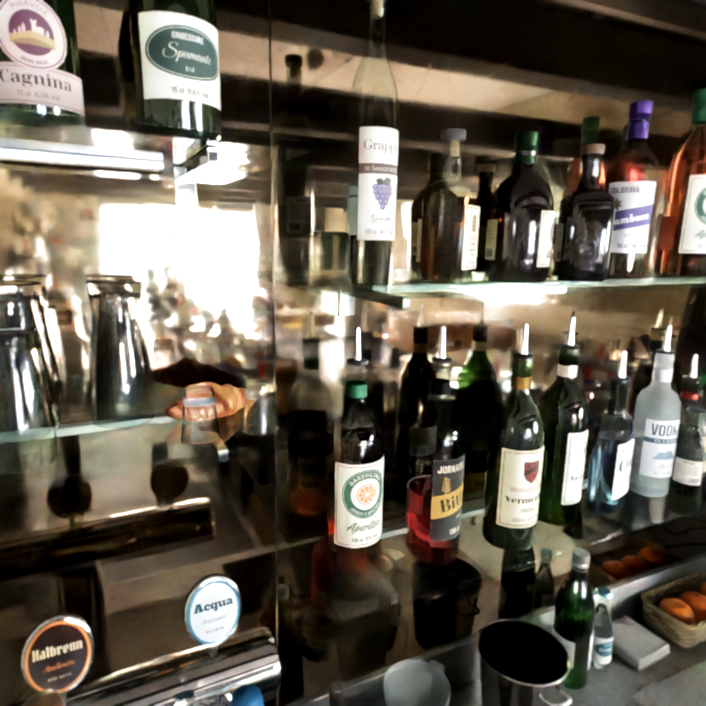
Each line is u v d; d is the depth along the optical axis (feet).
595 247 2.756
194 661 2.093
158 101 1.795
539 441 2.743
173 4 1.739
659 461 3.439
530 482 2.768
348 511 2.567
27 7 1.621
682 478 3.475
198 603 2.064
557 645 3.420
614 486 3.203
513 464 2.746
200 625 2.073
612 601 4.282
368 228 2.163
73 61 1.750
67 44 1.720
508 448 2.744
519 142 2.601
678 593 4.556
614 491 3.212
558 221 2.901
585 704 3.600
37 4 1.632
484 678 3.312
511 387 2.790
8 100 1.661
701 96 3.055
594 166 2.750
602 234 2.740
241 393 2.405
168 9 1.739
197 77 1.812
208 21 1.822
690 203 3.089
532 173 2.603
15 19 1.617
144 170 2.213
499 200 2.616
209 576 2.090
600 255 2.762
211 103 1.870
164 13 1.738
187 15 1.760
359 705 3.345
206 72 1.835
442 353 2.599
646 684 3.725
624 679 3.813
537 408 2.759
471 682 3.746
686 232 3.122
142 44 1.772
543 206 2.560
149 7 1.740
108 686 1.976
